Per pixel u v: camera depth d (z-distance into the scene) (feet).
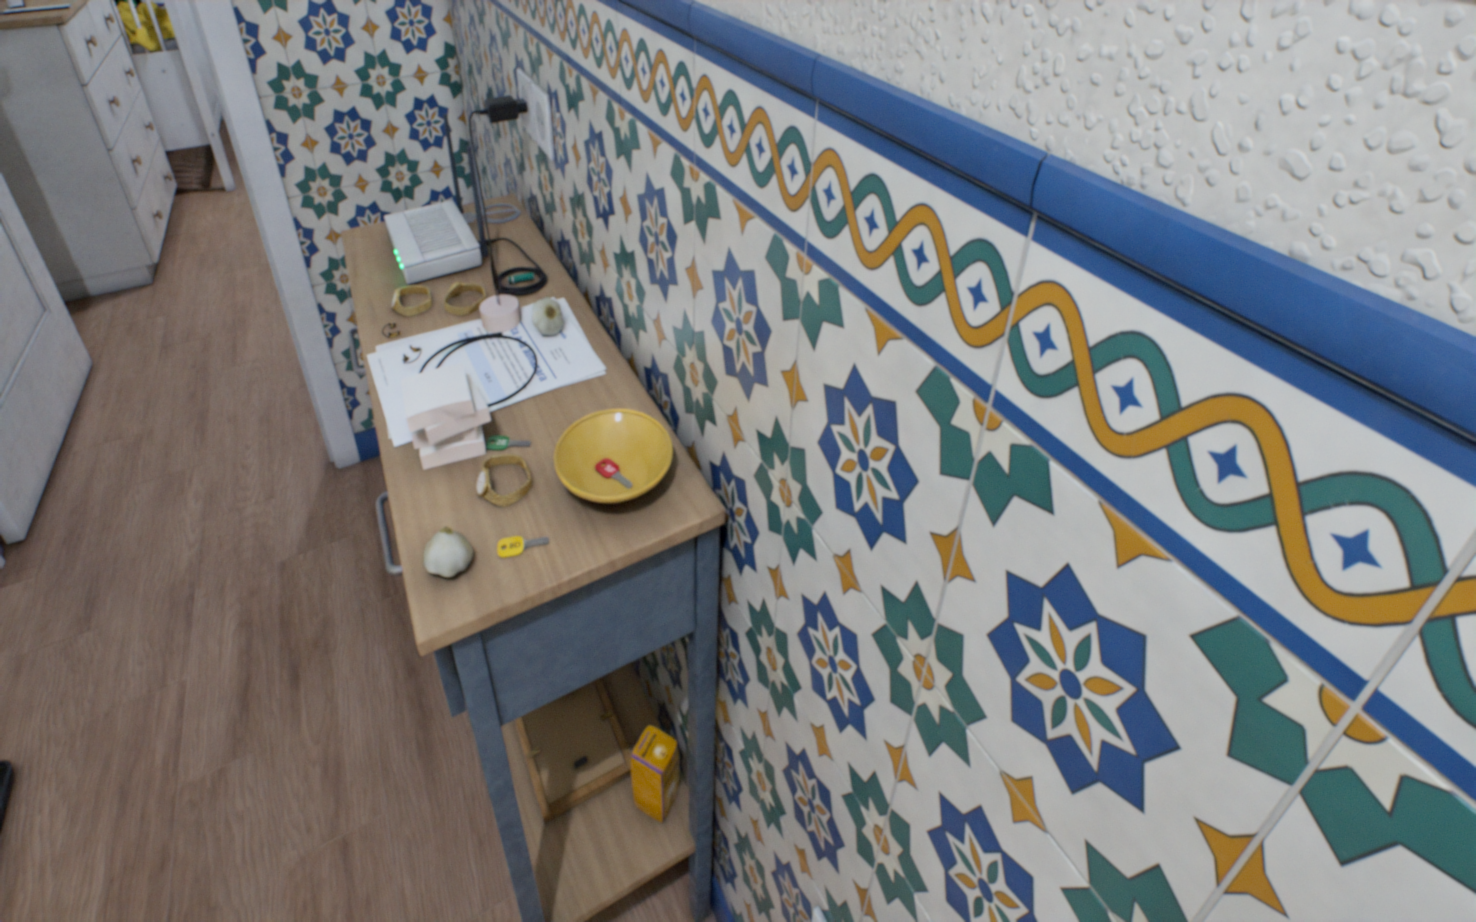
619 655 2.736
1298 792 1.002
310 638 5.548
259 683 5.253
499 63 4.535
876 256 1.588
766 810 3.032
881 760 2.052
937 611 1.670
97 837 4.447
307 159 5.738
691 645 2.994
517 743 4.105
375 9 5.521
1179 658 1.122
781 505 2.282
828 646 2.197
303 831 4.483
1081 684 1.316
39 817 4.534
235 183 12.480
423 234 4.001
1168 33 0.942
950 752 1.737
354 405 6.827
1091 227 1.084
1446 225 0.739
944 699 1.718
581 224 3.639
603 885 3.555
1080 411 1.191
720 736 3.389
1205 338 0.981
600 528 2.515
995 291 1.302
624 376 3.195
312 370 6.456
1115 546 1.185
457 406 2.661
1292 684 0.975
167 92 11.308
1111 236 1.057
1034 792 1.494
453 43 5.890
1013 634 1.451
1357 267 0.815
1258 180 0.885
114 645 5.486
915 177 1.424
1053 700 1.389
